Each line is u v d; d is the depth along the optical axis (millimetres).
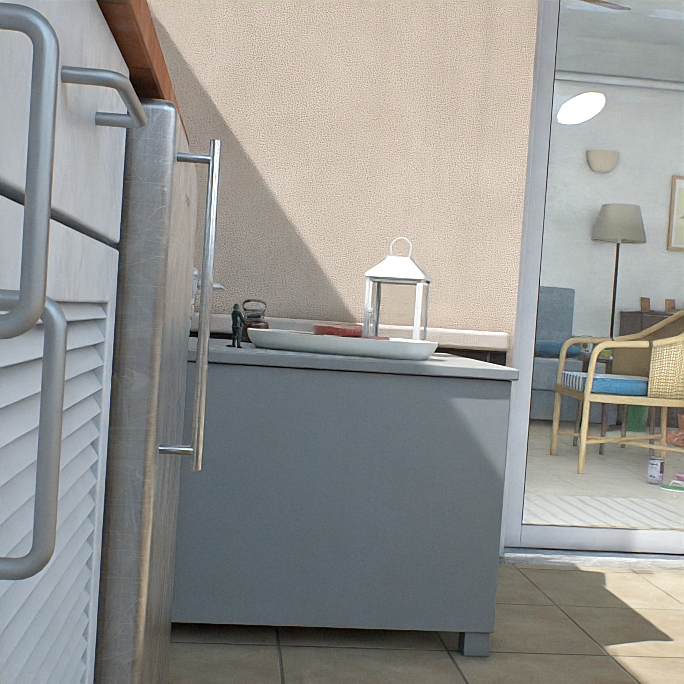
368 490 1857
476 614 1888
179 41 2517
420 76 2583
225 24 2527
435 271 2607
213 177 1004
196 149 2532
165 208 964
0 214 465
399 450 1860
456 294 2615
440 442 1868
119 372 963
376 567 1865
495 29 2599
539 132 2786
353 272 2585
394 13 2570
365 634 1989
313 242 2571
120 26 789
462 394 1869
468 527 1880
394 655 1876
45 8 534
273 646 1882
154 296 964
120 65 847
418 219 2597
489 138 2608
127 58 892
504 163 2615
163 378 1009
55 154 587
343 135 2569
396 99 2579
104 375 879
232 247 2550
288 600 1850
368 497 1858
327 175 2568
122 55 882
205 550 1830
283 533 1844
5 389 522
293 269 2569
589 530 2847
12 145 480
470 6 2590
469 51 2594
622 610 2283
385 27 2569
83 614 878
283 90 2548
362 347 1921
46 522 438
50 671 700
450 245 2609
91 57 695
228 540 1834
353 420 1849
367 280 2245
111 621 972
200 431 1013
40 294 383
